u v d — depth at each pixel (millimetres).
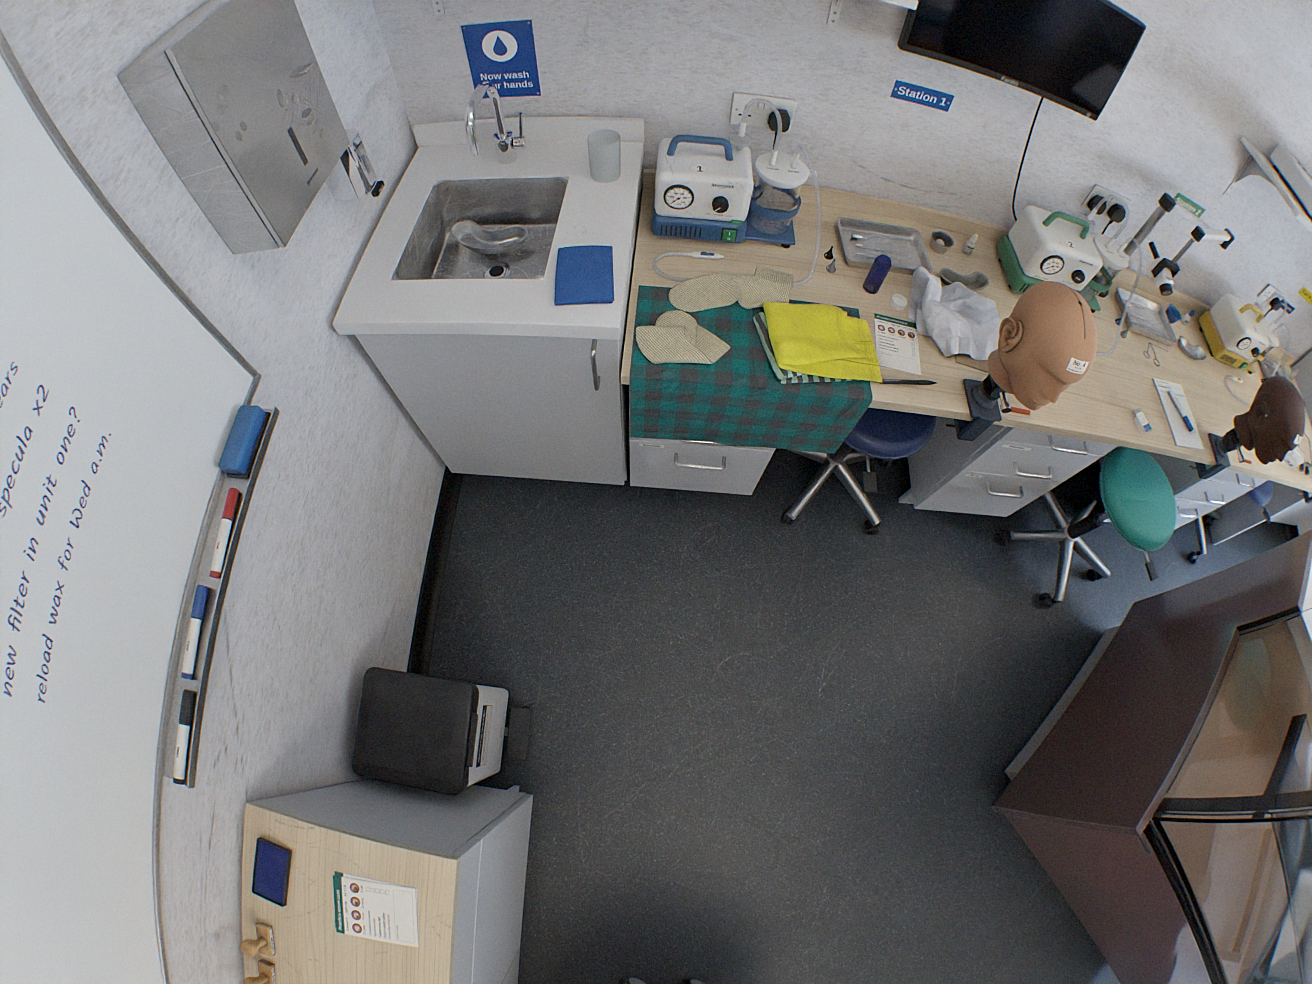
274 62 513
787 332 1070
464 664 1599
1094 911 1013
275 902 662
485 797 1235
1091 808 921
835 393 1052
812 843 1402
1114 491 1249
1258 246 870
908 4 620
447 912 688
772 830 1420
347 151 813
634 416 1201
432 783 1065
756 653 1612
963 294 1113
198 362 631
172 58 345
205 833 632
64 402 407
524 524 1760
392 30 876
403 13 839
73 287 388
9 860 241
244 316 727
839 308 1121
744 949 1287
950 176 1123
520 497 1793
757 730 1529
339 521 1102
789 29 857
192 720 583
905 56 856
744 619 1649
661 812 1446
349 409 1104
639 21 880
